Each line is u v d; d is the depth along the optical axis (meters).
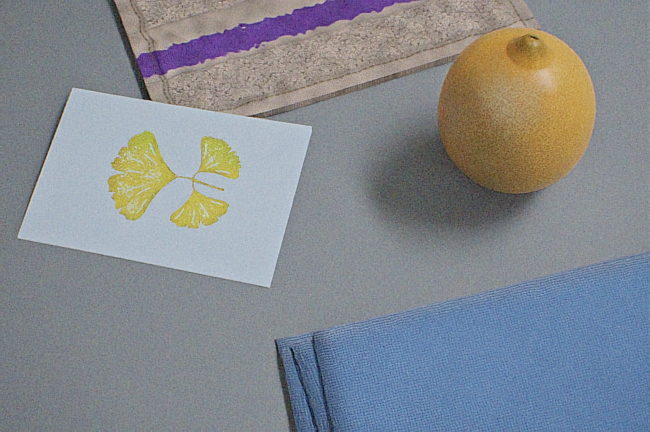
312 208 0.511
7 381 0.470
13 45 0.562
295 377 0.466
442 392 0.457
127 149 0.522
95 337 0.480
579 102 0.464
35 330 0.482
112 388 0.468
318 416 0.455
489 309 0.475
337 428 0.450
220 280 0.493
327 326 0.481
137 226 0.505
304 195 0.514
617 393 0.455
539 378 0.459
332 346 0.469
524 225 0.504
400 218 0.507
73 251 0.501
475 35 0.554
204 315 0.485
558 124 0.460
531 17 0.559
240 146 0.520
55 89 0.547
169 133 0.525
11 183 0.520
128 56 0.556
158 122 0.527
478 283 0.490
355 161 0.523
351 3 0.565
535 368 0.461
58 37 0.563
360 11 0.563
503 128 0.460
